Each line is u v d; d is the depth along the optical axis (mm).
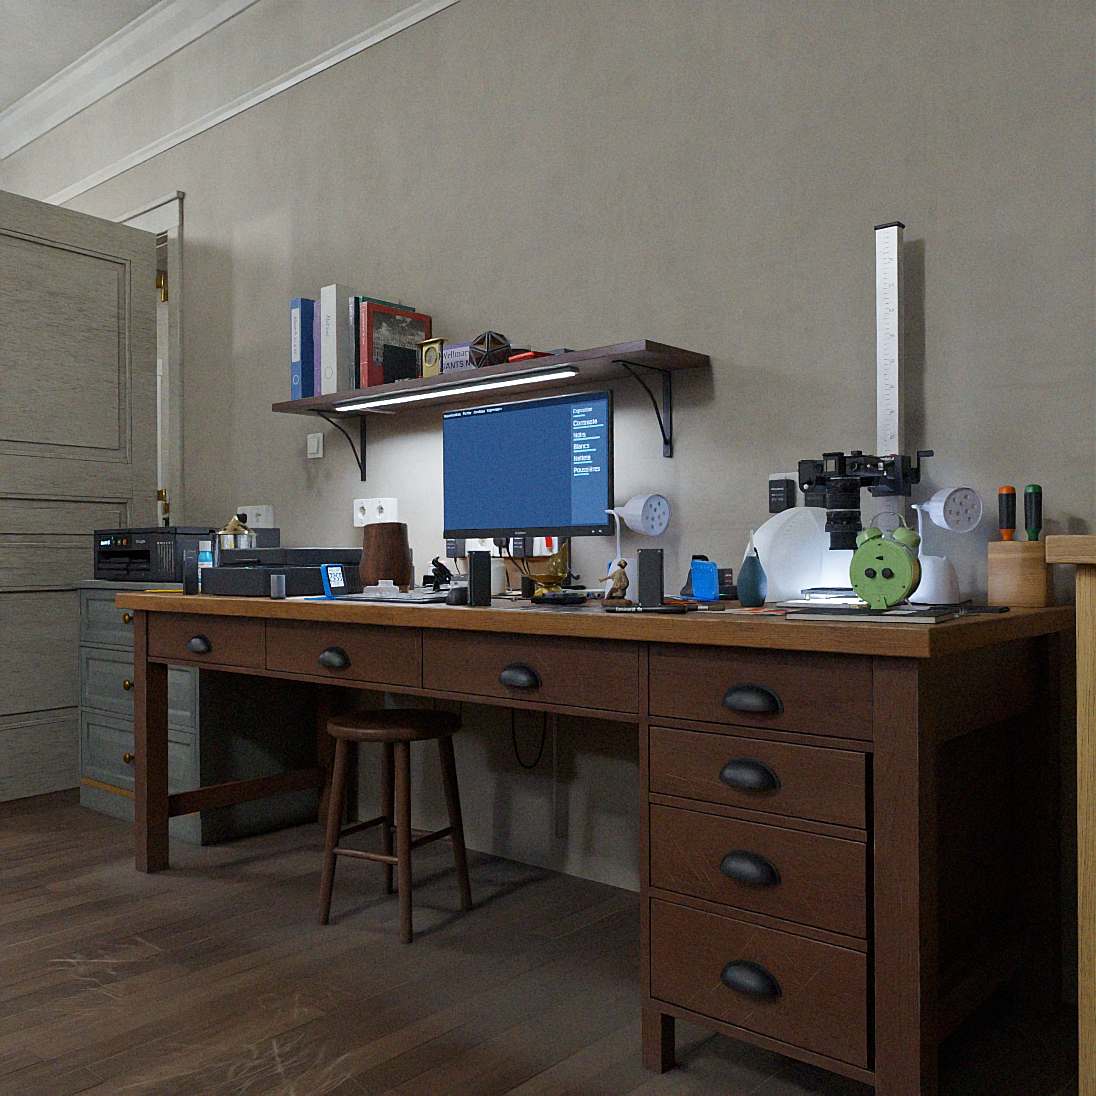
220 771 3055
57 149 4683
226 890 2610
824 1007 1487
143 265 3988
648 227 2547
